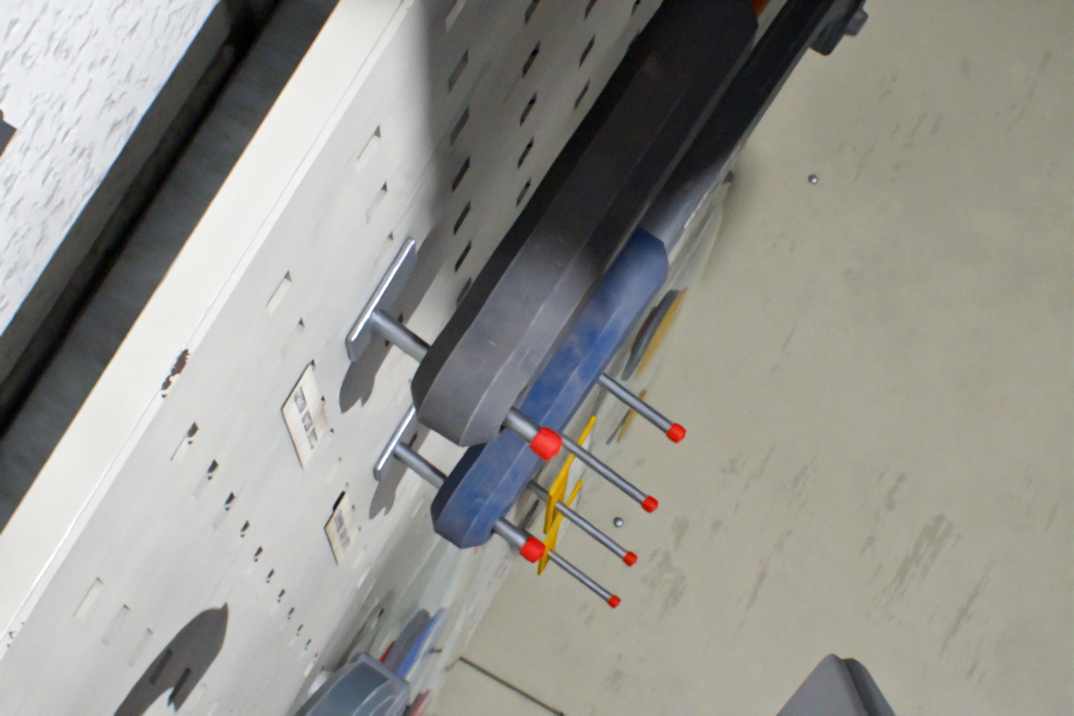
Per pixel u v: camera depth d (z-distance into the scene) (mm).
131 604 558
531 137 749
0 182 472
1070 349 1741
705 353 1733
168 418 498
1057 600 1695
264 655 790
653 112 647
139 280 554
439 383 628
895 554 1700
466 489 792
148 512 525
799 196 1765
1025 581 1698
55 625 499
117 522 503
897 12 1803
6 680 485
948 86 1789
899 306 1746
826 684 158
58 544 478
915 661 1681
